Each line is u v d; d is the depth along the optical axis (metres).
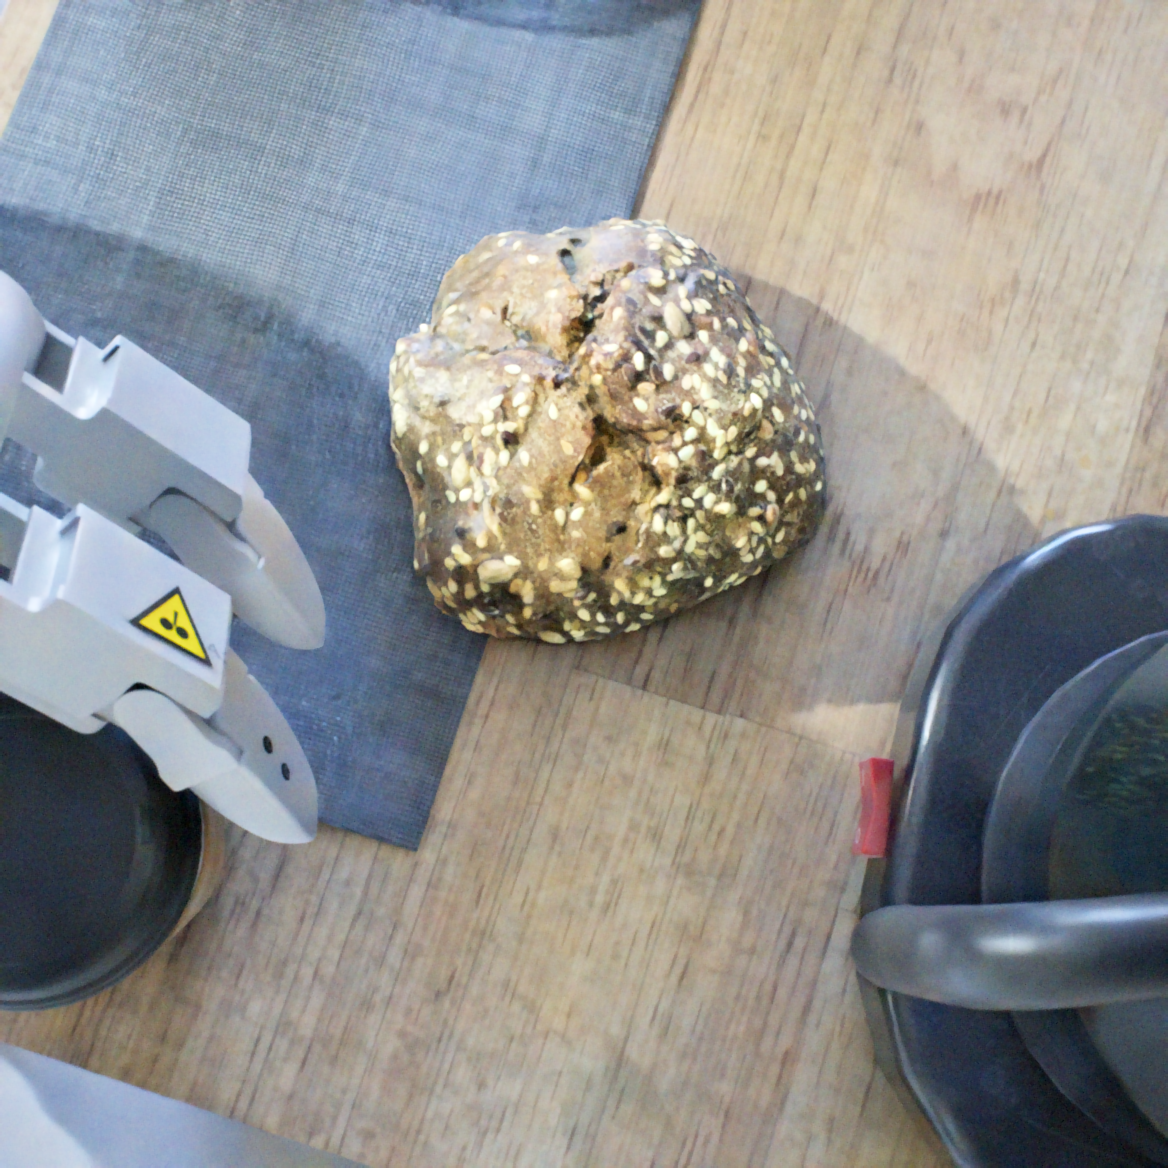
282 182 0.453
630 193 0.455
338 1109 0.404
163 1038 0.407
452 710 0.424
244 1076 0.405
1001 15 0.471
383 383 0.442
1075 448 0.445
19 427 0.314
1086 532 0.400
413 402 0.420
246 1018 0.408
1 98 0.457
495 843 0.419
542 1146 0.404
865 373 0.448
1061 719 0.386
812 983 0.414
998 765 0.386
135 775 0.312
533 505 0.402
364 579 0.431
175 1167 1.258
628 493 0.399
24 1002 0.313
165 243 0.448
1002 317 0.452
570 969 0.413
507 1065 0.408
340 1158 1.263
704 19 0.468
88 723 0.291
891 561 0.437
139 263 0.447
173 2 0.463
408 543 0.433
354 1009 0.409
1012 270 0.455
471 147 0.457
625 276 0.412
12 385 0.289
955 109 0.465
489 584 0.406
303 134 0.456
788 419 0.412
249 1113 0.404
